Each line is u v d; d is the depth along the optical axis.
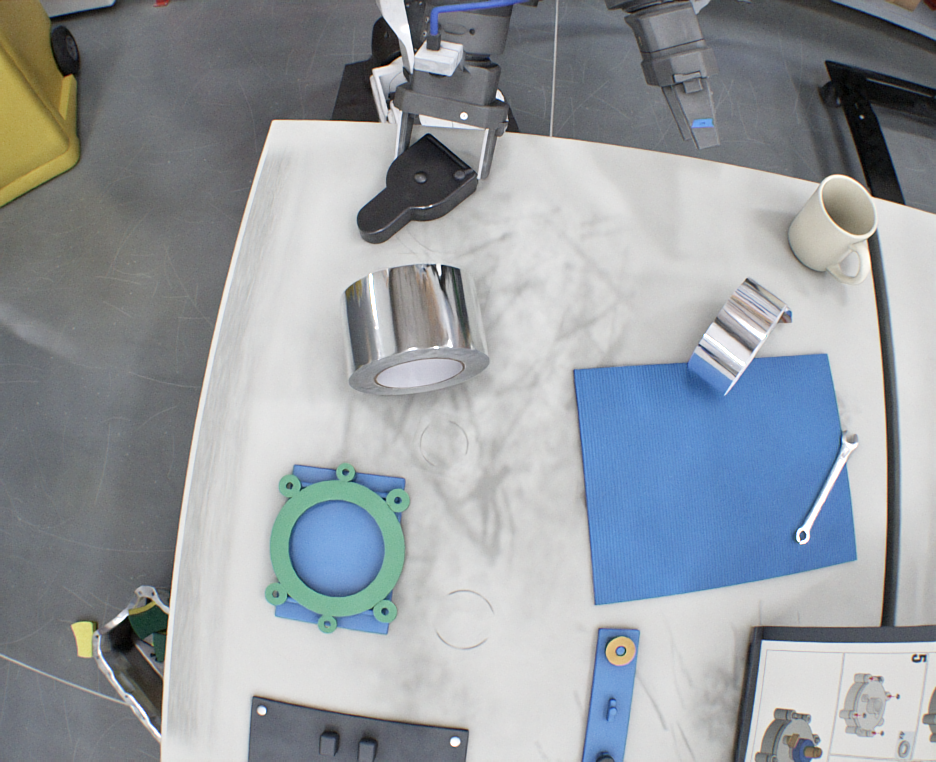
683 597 0.605
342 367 0.669
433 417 0.655
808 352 0.679
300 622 0.595
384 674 0.582
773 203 0.733
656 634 0.594
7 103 1.377
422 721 0.569
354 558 0.610
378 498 0.614
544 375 0.669
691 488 0.632
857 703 0.466
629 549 0.615
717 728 0.564
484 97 0.646
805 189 0.741
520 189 0.730
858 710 0.463
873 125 1.658
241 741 0.557
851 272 0.709
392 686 0.579
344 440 0.648
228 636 0.589
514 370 0.670
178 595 0.599
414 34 1.012
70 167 1.731
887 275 0.710
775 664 0.553
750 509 0.625
